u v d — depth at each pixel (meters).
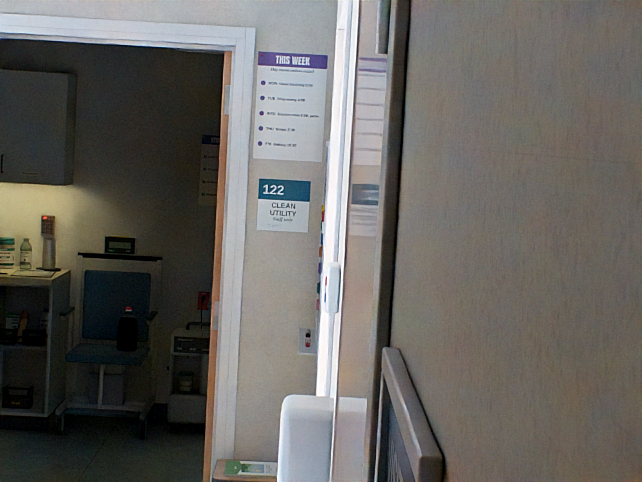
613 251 0.311
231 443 5.373
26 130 8.053
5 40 8.330
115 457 7.466
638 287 0.286
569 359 0.355
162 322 8.467
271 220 5.314
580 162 0.355
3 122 8.049
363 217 1.495
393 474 0.875
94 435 7.965
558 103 0.392
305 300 5.344
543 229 0.405
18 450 7.499
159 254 8.435
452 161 0.676
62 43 8.333
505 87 0.503
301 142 5.295
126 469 7.218
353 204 1.851
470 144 0.604
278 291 5.341
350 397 1.578
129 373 8.490
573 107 0.369
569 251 0.363
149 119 8.372
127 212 8.414
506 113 0.496
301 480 2.212
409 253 0.923
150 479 7.041
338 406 2.018
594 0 0.349
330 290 2.626
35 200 8.405
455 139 0.668
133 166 8.393
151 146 8.384
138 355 7.937
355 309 1.576
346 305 1.909
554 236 0.386
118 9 5.254
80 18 5.244
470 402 0.553
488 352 0.509
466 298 0.587
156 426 8.300
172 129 8.378
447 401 0.638
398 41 1.051
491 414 0.492
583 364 0.337
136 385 8.496
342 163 2.918
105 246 8.303
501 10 0.526
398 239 1.041
